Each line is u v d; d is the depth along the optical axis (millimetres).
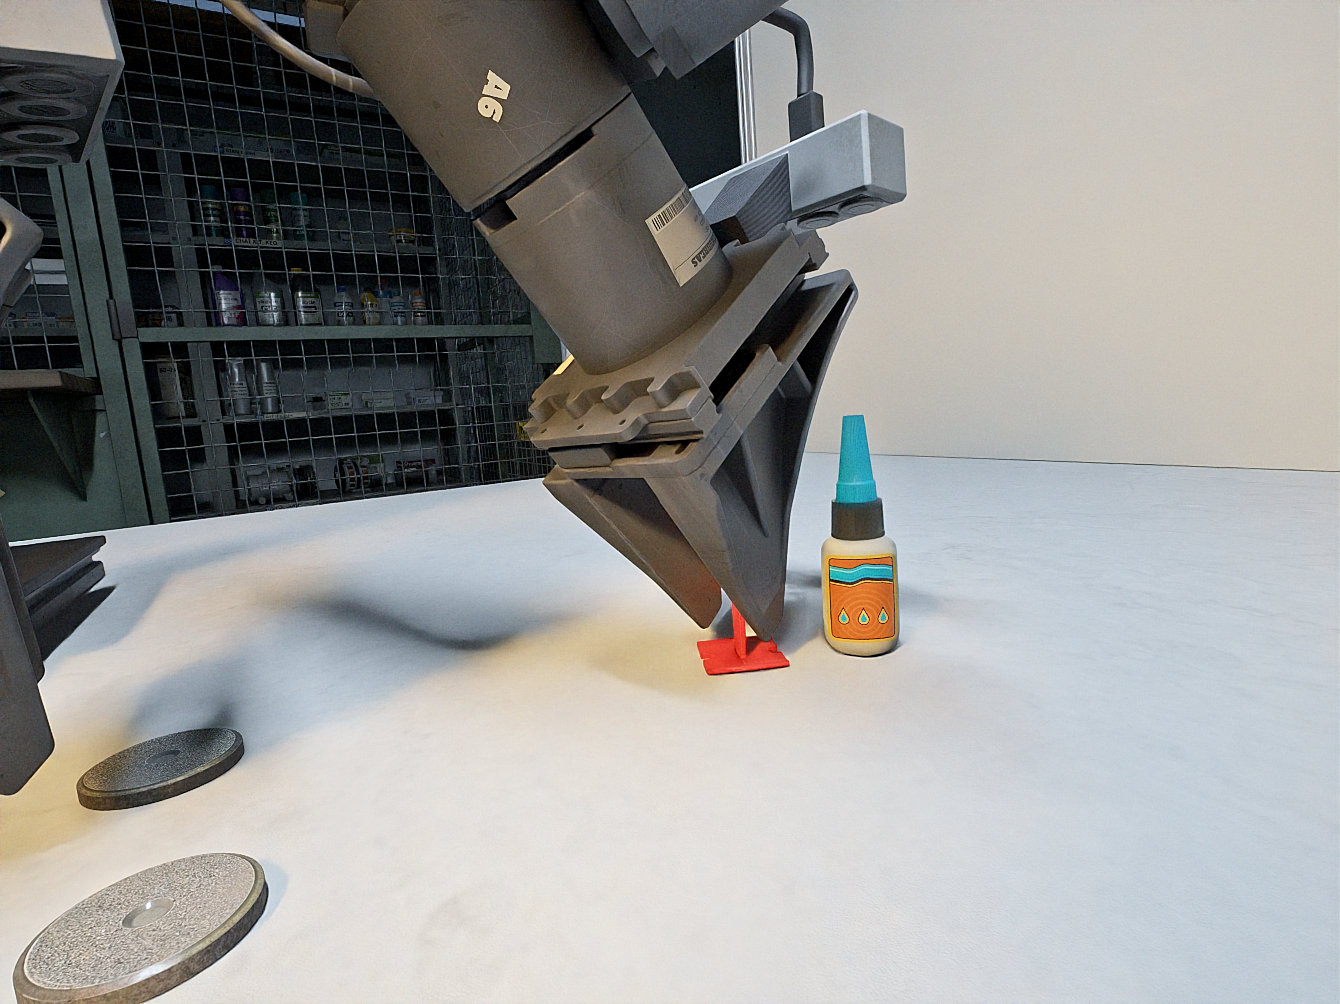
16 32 130
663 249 189
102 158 1421
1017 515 480
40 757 157
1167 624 257
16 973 121
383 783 184
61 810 183
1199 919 119
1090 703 200
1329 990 104
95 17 137
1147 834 142
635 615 316
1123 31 652
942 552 391
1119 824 146
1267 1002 103
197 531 708
